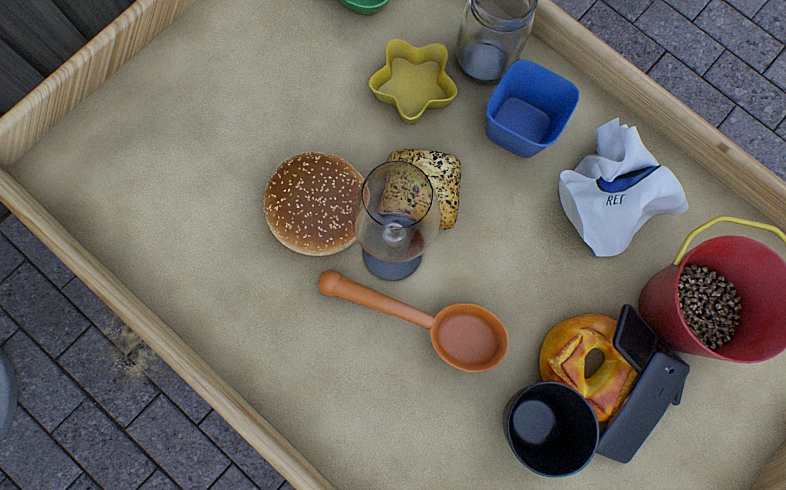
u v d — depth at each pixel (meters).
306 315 0.666
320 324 0.664
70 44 1.053
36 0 0.939
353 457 0.635
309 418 0.642
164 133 0.672
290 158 0.666
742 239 0.581
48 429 1.150
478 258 0.687
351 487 0.629
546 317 0.674
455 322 0.664
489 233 0.694
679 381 0.617
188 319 0.662
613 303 0.680
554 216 0.702
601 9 1.389
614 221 0.660
